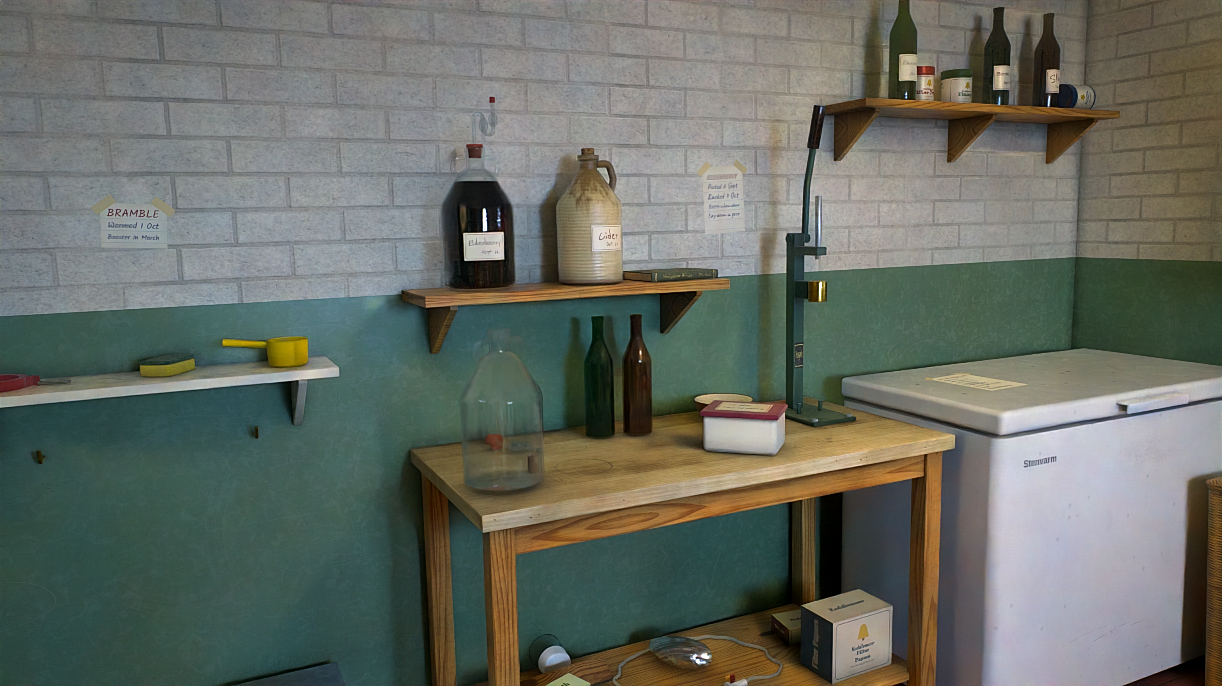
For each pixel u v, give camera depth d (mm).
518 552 1693
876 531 2458
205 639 1965
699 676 2242
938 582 2265
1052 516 2170
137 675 1912
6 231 1721
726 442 2001
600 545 2378
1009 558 2118
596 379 2317
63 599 1834
